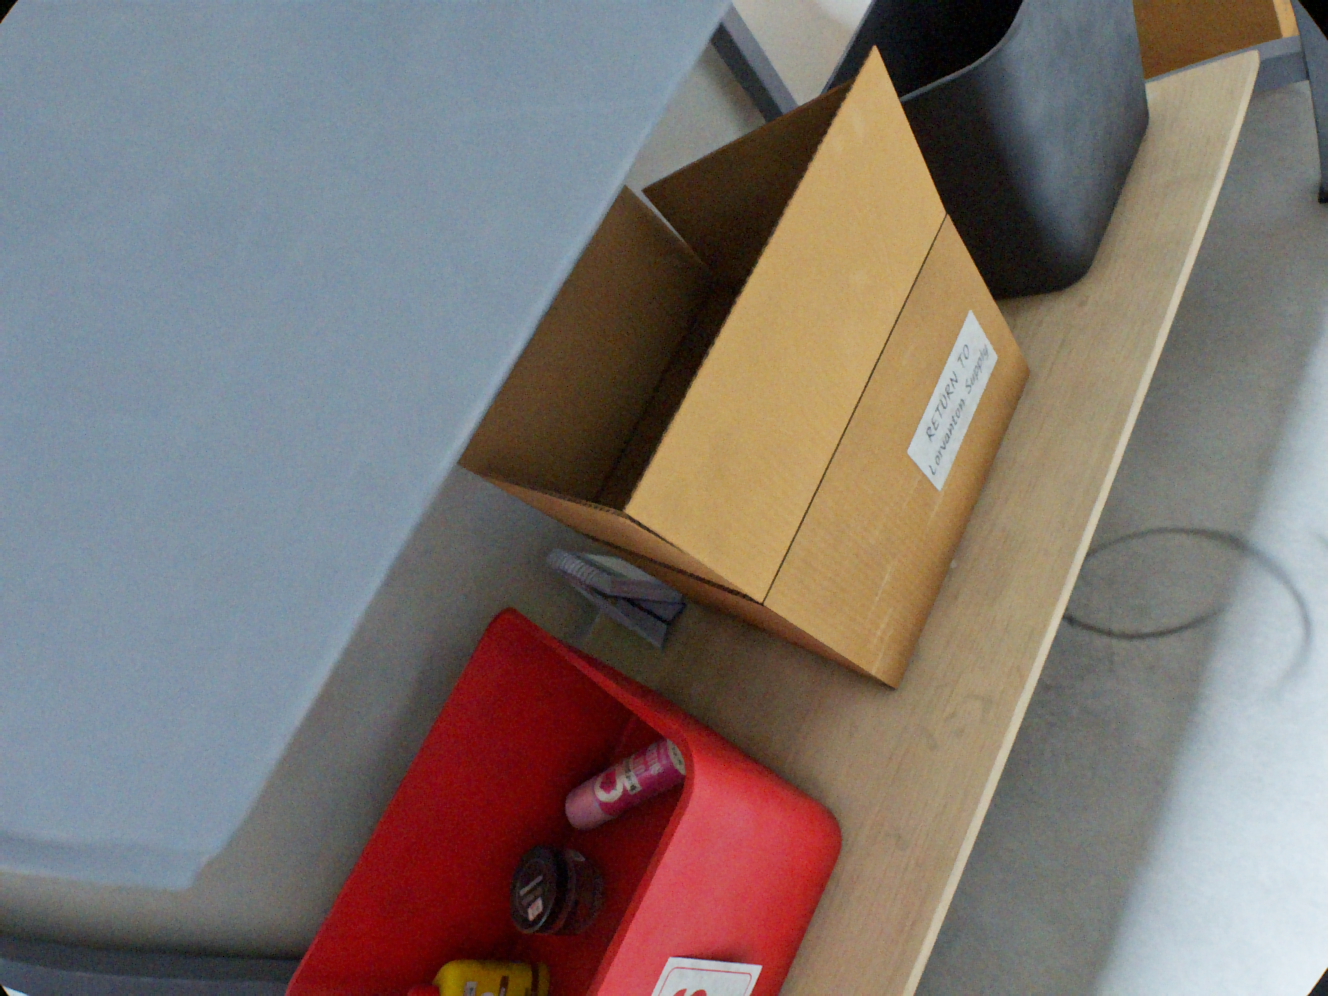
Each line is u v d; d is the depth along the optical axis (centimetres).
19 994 60.5
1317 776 49.1
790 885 47.0
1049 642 49.3
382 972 63.7
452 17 9.6
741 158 53.5
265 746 9.6
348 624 10.1
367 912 62.1
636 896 35.9
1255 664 55.3
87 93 7.3
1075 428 55.2
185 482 8.5
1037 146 50.7
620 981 36.4
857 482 47.0
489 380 10.8
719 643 73.6
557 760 72.1
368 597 10.2
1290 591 56.0
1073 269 60.6
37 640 7.8
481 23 9.8
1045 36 47.5
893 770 52.1
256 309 8.7
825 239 39.7
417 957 65.6
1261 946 46.7
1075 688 64.6
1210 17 79.7
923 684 53.9
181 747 8.9
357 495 9.8
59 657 8.0
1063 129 52.2
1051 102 50.0
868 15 63.8
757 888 44.1
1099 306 59.3
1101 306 59.1
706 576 46.7
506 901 70.7
